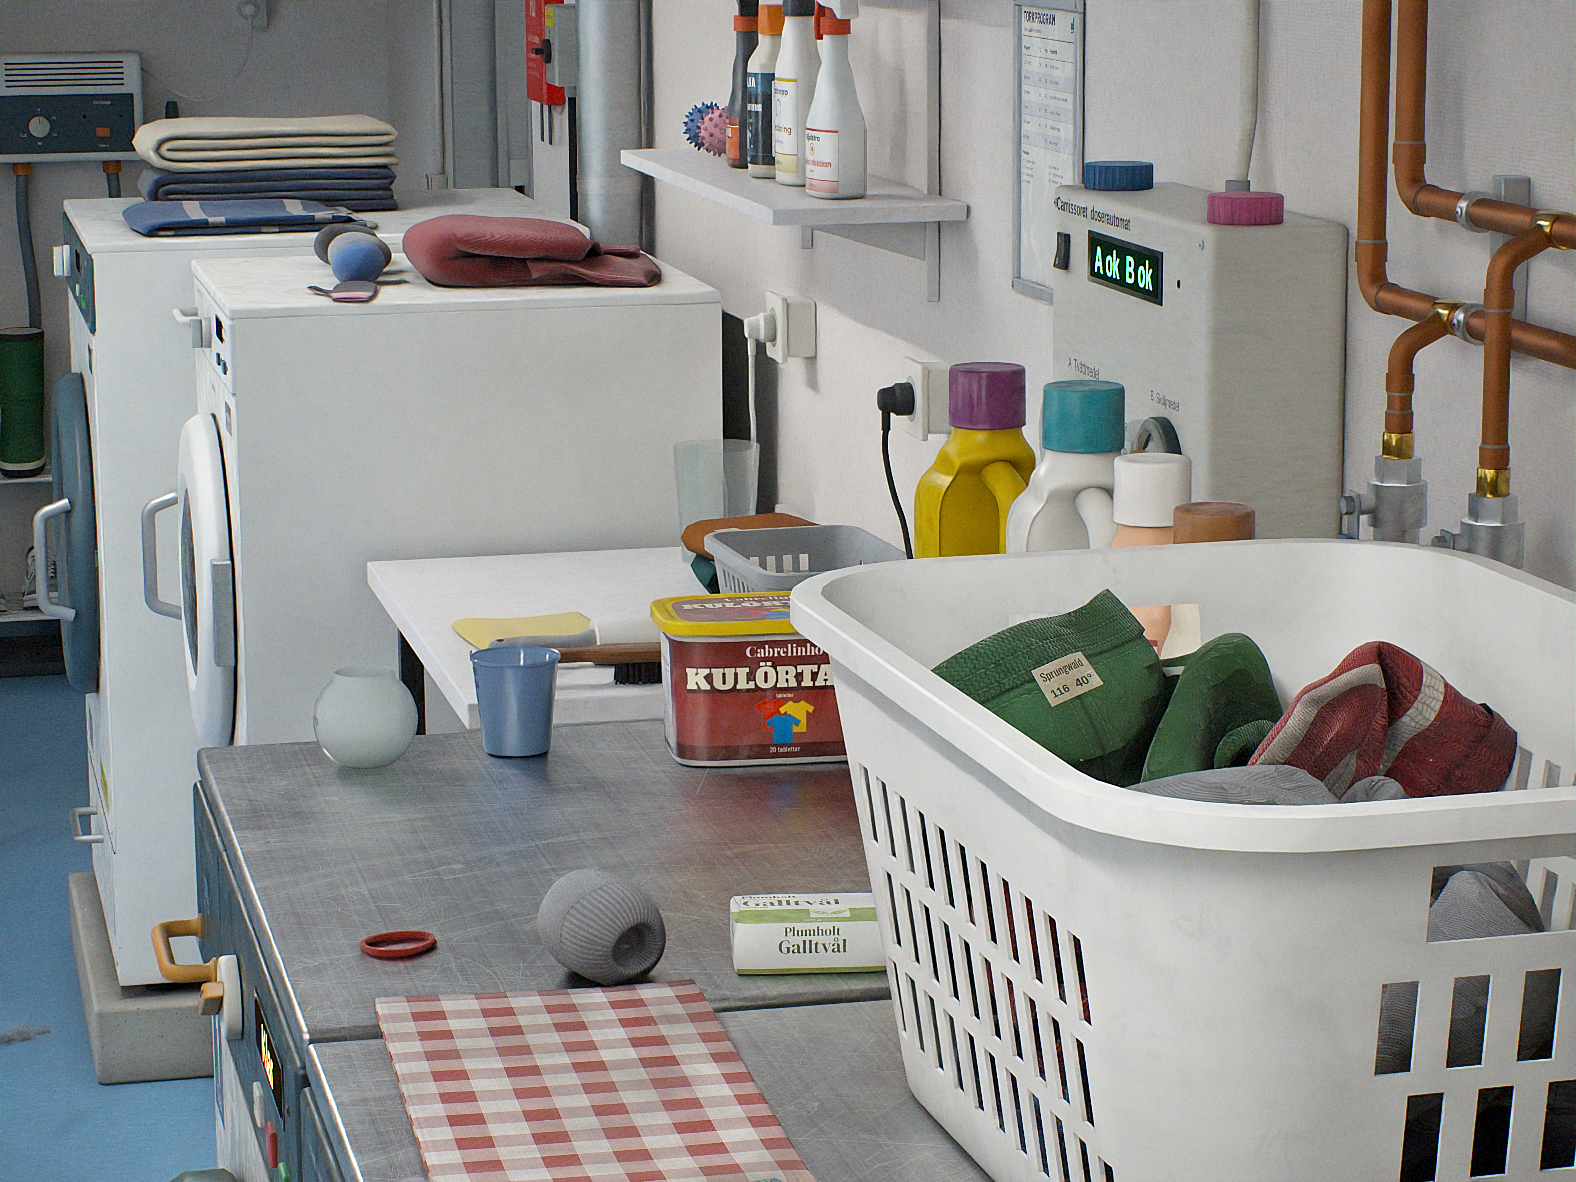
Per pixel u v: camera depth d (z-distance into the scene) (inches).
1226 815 59.46
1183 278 121.21
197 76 341.54
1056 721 78.57
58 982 243.19
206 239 216.39
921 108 168.59
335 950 88.49
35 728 313.92
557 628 173.61
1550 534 106.37
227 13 341.11
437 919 91.01
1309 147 122.88
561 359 195.01
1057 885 64.45
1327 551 82.43
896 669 70.01
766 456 202.32
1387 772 77.42
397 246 218.87
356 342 192.43
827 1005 84.04
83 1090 221.91
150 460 217.92
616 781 104.39
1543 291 106.01
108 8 338.64
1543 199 105.71
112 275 215.47
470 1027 81.66
